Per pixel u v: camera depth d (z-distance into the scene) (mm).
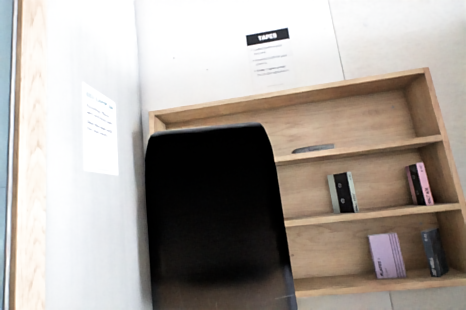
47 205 489
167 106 965
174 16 1022
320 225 819
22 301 402
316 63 915
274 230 66
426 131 773
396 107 846
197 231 66
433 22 884
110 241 669
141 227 845
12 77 453
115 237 693
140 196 868
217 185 68
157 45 1011
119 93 822
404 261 773
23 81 459
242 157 71
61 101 563
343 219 712
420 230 780
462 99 833
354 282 716
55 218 503
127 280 722
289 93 789
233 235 66
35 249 437
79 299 536
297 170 856
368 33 908
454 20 876
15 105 447
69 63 606
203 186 68
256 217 67
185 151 72
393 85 819
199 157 71
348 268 790
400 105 845
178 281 63
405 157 818
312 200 835
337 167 841
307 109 883
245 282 62
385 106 851
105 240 649
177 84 973
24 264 414
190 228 66
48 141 512
